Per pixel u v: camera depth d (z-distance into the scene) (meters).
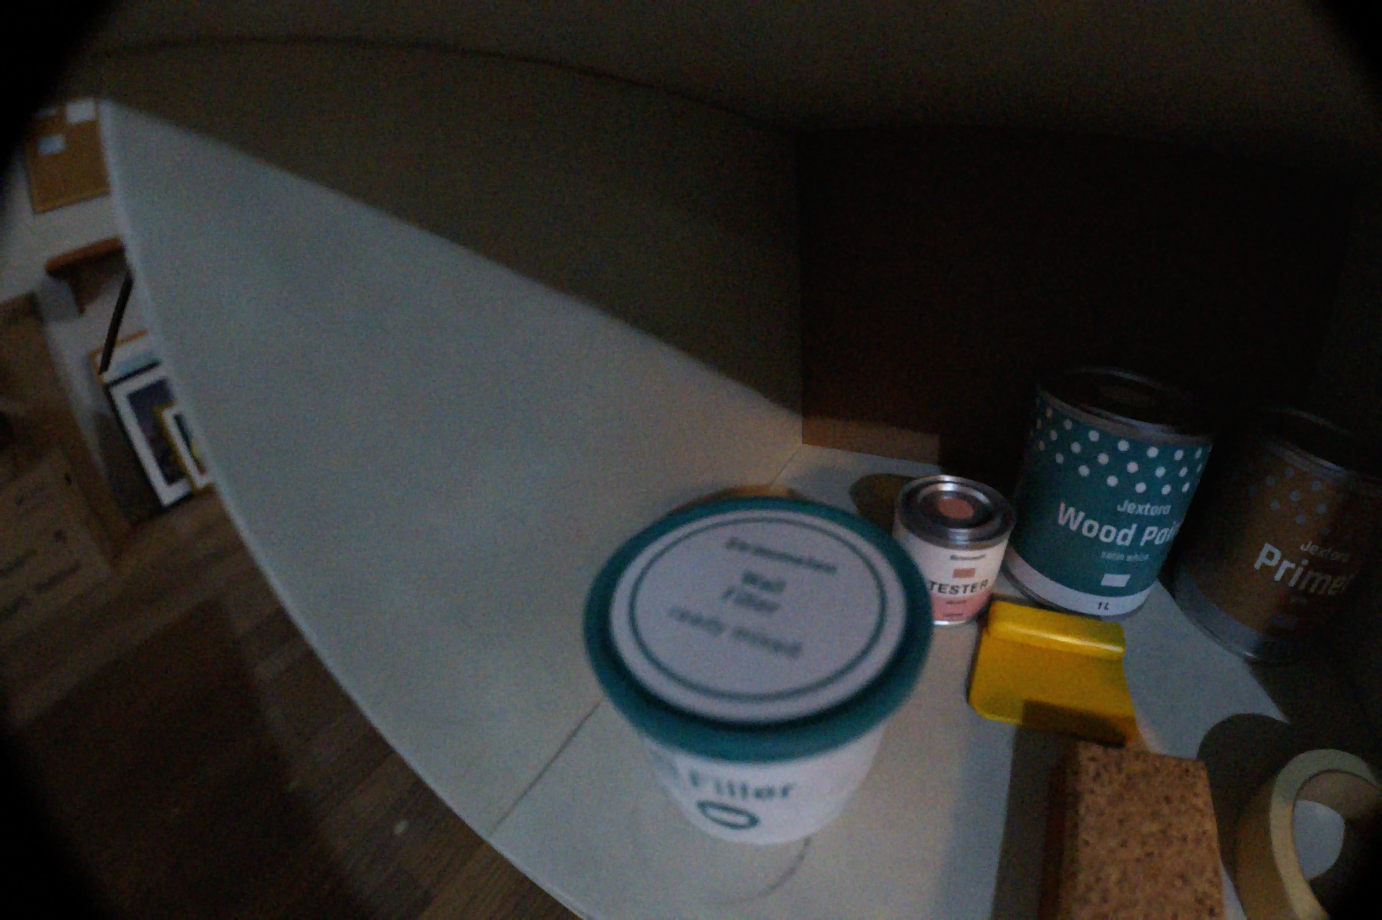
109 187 0.799
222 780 0.417
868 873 0.144
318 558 0.102
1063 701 0.189
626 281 0.197
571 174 0.157
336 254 0.094
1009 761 0.173
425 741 0.136
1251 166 0.185
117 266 0.910
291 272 0.085
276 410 0.089
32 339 0.676
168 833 0.326
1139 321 0.273
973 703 0.199
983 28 0.110
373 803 0.437
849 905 0.134
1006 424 0.358
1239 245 0.212
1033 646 0.221
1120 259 0.263
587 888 0.145
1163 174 0.222
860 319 0.378
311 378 0.095
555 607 0.190
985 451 0.376
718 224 0.255
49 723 0.390
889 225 0.333
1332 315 0.187
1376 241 0.136
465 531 0.146
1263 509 0.165
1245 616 0.177
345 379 0.104
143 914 0.226
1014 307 0.316
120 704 0.478
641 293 0.207
